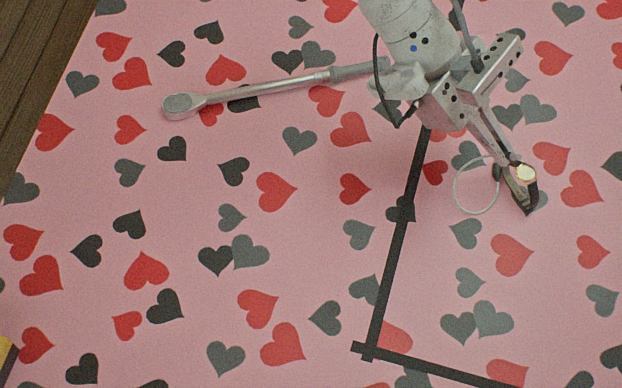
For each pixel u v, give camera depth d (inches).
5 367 41.17
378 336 42.89
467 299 43.73
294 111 48.15
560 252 44.83
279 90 48.21
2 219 45.29
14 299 43.50
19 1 86.00
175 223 45.29
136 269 44.22
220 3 51.13
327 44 50.01
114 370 42.07
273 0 51.26
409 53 39.51
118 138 47.34
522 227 45.39
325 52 49.78
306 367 42.22
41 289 43.73
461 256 44.69
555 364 42.40
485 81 38.00
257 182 46.32
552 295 43.86
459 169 46.76
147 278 44.03
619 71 49.44
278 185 46.26
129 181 46.27
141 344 42.61
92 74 49.02
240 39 50.09
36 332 42.81
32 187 46.07
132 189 46.08
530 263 44.56
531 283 44.12
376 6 38.43
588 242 45.08
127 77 48.96
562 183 46.47
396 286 43.98
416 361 42.38
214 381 41.89
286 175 46.51
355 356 42.47
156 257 44.50
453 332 43.02
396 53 39.94
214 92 48.60
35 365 42.13
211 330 42.94
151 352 42.45
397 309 43.48
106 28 50.32
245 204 45.78
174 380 41.90
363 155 47.05
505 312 43.47
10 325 42.95
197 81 48.89
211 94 47.71
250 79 48.98
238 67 49.30
